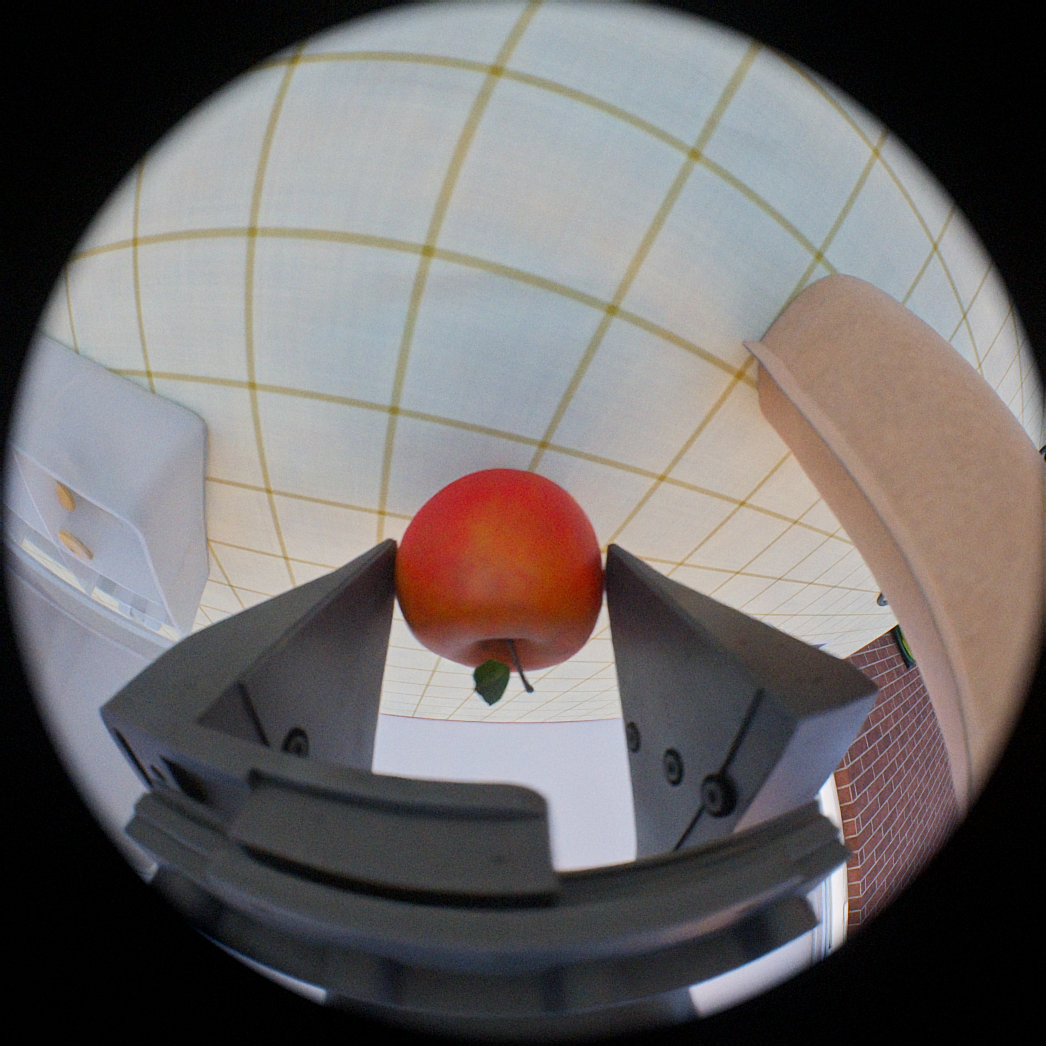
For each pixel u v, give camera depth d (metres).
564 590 0.082
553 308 0.079
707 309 0.079
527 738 0.459
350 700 0.067
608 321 0.082
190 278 0.054
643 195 0.058
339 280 0.067
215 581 0.160
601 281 0.074
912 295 0.062
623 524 0.143
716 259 0.068
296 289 0.066
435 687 0.307
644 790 0.068
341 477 0.114
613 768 0.463
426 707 0.375
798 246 0.061
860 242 0.055
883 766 0.842
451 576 0.078
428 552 0.083
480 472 0.101
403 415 0.099
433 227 0.062
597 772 0.453
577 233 0.065
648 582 0.079
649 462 0.119
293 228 0.055
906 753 0.930
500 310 0.079
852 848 0.588
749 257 0.066
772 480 0.129
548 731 0.475
